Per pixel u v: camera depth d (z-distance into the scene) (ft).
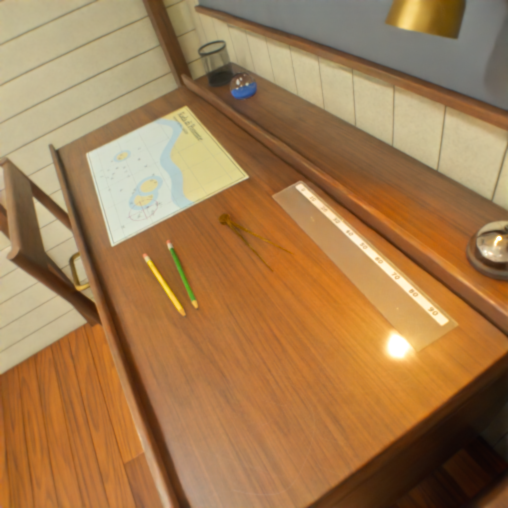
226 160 2.665
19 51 3.582
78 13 3.644
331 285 1.794
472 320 1.521
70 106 4.090
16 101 3.808
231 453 1.412
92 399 4.702
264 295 1.848
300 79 2.900
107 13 3.765
